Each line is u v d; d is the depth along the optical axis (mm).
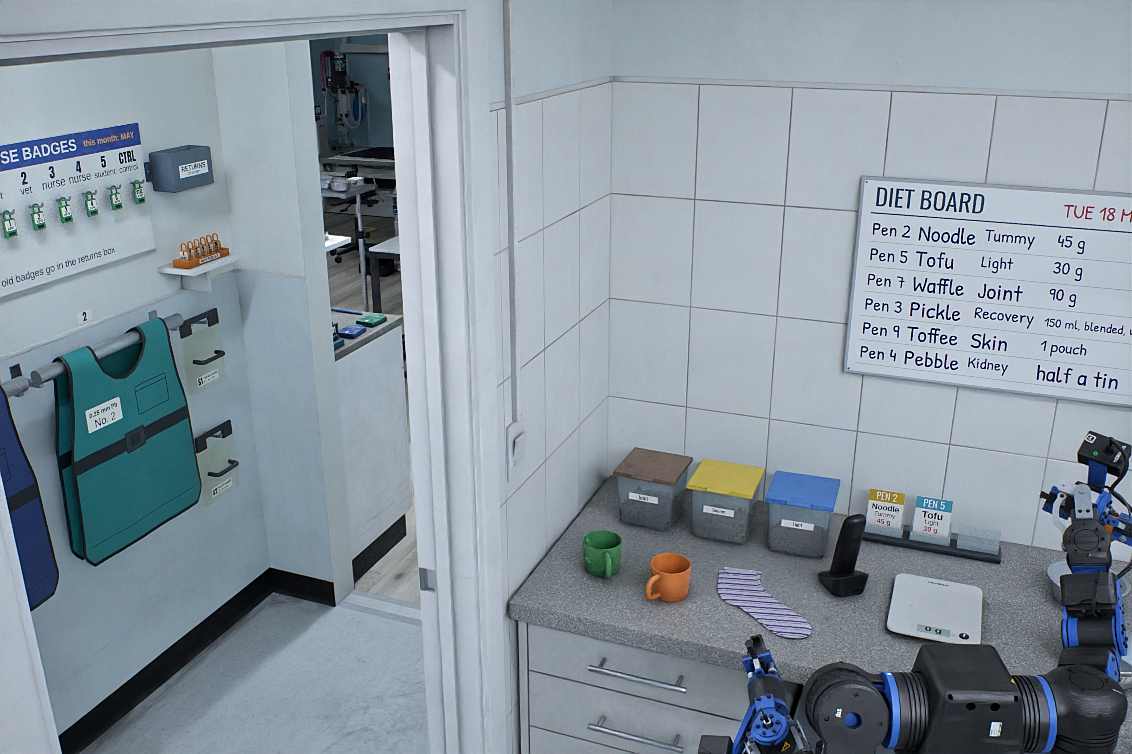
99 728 3055
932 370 2240
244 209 3289
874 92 2114
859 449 2375
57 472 2794
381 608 3693
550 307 2136
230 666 3379
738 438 2477
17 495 2540
